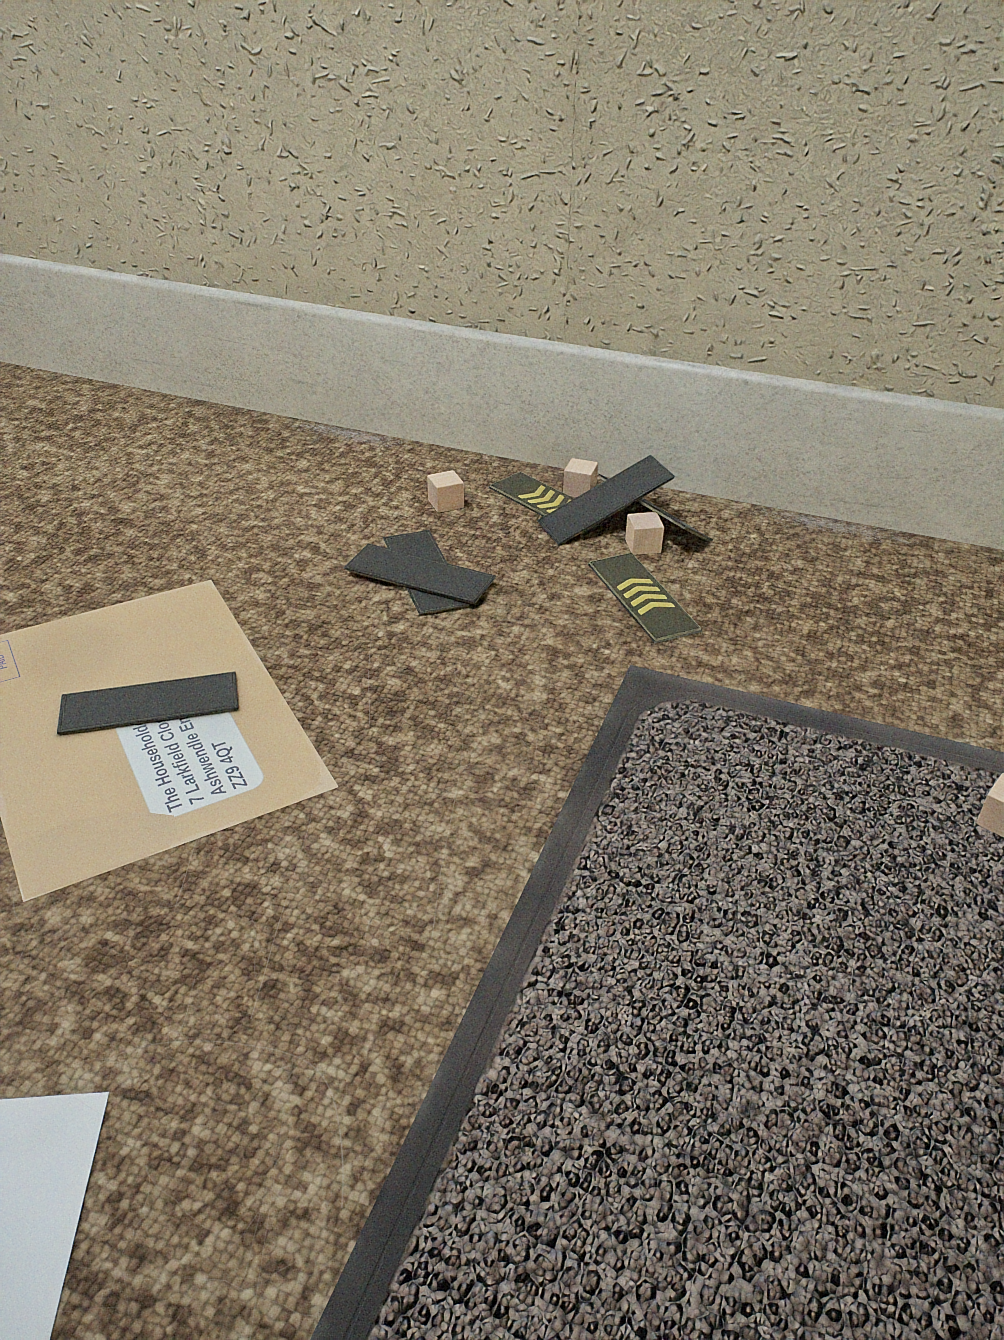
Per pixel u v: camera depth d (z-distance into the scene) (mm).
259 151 822
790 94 675
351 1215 410
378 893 531
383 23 737
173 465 873
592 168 742
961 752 602
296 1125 438
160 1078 453
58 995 484
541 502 828
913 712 643
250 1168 424
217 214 865
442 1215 402
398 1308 377
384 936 511
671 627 703
